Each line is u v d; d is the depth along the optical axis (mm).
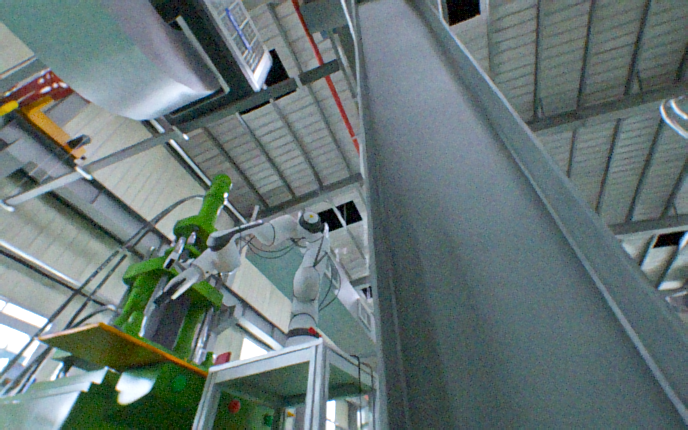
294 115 8465
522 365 582
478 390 581
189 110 3252
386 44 1923
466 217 849
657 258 12438
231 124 8445
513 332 623
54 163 5184
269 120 8483
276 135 8805
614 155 8972
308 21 3208
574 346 571
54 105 5991
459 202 892
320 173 9847
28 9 1932
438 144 1099
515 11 6833
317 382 828
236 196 10135
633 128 8539
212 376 1036
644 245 11973
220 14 2899
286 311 12109
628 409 492
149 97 2484
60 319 5224
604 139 8851
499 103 950
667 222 10425
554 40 7153
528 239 741
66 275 5002
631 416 486
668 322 449
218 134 8628
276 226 1446
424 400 603
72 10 1939
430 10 1711
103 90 2339
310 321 1196
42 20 1975
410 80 1494
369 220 799
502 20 6953
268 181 9840
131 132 7529
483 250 766
